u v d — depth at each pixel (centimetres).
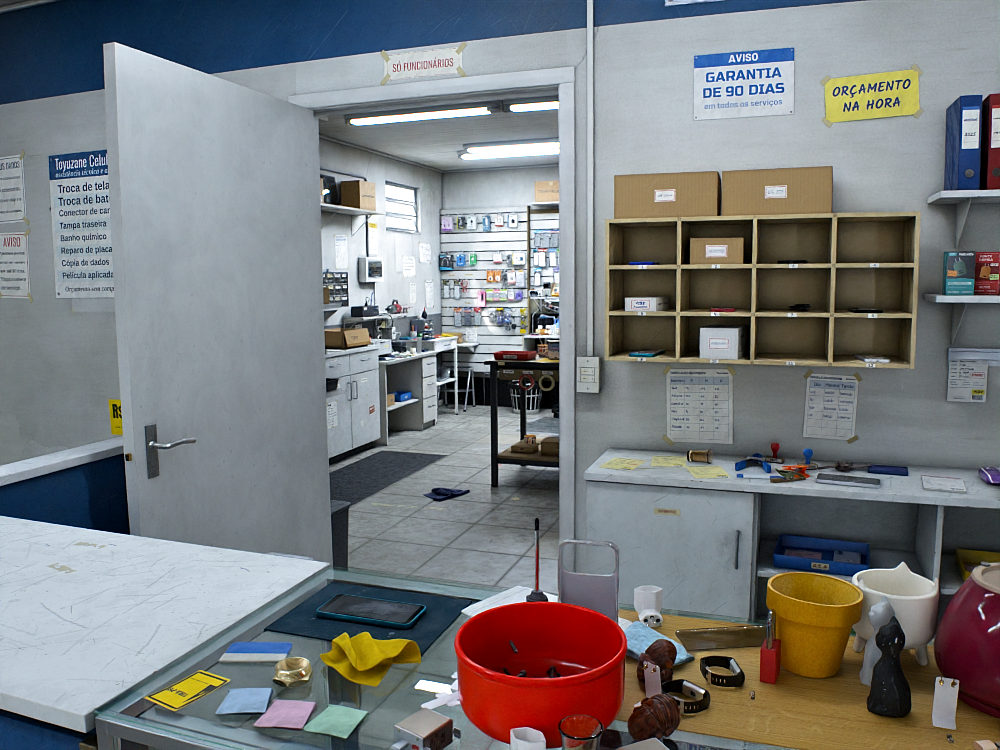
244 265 259.2
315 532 304.8
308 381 297.6
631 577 236.3
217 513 249.5
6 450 370.7
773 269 246.3
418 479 593.5
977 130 206.2
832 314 220.7
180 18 311.2
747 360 229.8
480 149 733.4
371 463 644.8
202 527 242.8
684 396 260.5
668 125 253.1
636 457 256.0
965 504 202.8
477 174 906.6
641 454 260.3
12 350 362.1
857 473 231.1
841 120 235.7
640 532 233.9
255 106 261.6
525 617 103.6
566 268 268.1
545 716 84.9
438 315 924.2
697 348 256.8
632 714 89.8
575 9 258.9
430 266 899.5
